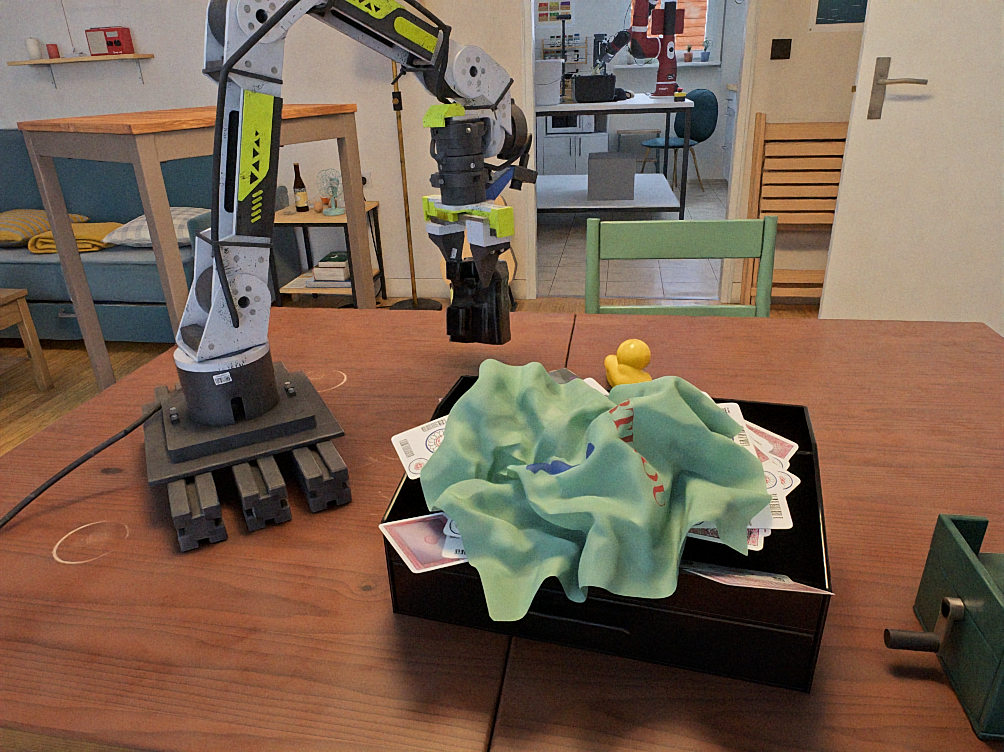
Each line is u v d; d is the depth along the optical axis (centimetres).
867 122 216.3
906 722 42.5
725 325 107.2
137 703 46.2
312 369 97.6
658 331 105.9
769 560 48.9
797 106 302.1
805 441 53.1
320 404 76.7
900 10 202.4
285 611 53.7
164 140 142.6
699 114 603.7
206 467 65.3
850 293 238.5
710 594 43.9
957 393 83.0
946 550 46.2
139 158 139.5
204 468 65.2
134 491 70.3
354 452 75.9
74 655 50.3
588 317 113.0
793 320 108.0
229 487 70.3
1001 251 221.7
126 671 48.8
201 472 65.2
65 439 81.2
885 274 233.2
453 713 44.6
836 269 236.4
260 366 70.2
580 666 47.7
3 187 360.8
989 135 209.6
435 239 91.0
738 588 43.1
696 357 96.2
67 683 47.9
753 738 42.0
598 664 47.8
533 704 45.0
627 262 418.3
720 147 679.1
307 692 46.6
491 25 310.4
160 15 333.9
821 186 297.5
